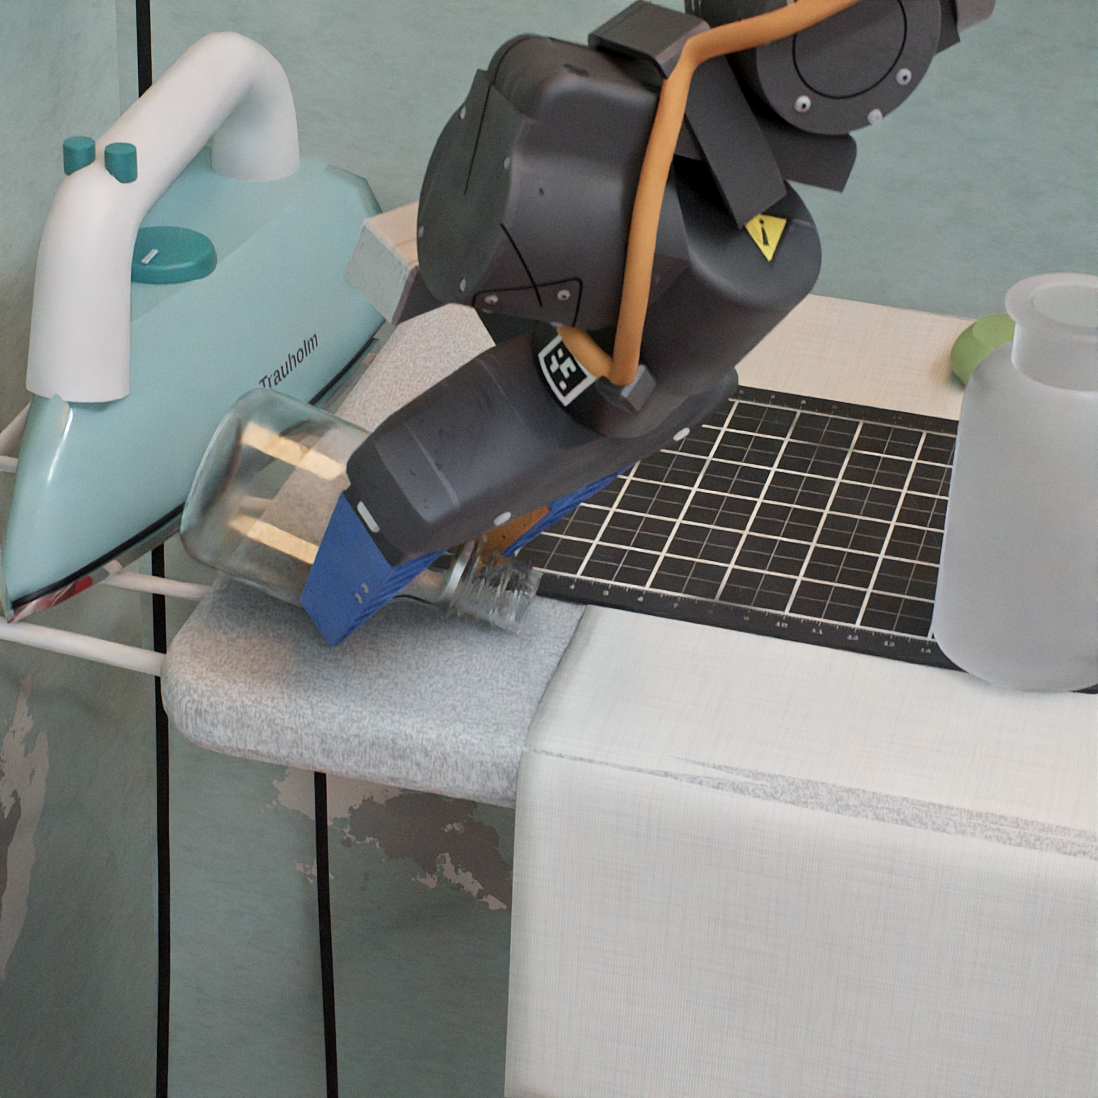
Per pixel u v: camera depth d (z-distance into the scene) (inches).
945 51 49.09
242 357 42.53
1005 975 35.66
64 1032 59.28
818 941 36.12
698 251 30.78
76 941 59.09
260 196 45.07
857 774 35.65
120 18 52.88
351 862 61.54
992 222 50.42
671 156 29.69
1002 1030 36.12
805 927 36.07
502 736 36.23
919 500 41.66
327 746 36.72
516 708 36.69
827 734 36.38
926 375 45.45
